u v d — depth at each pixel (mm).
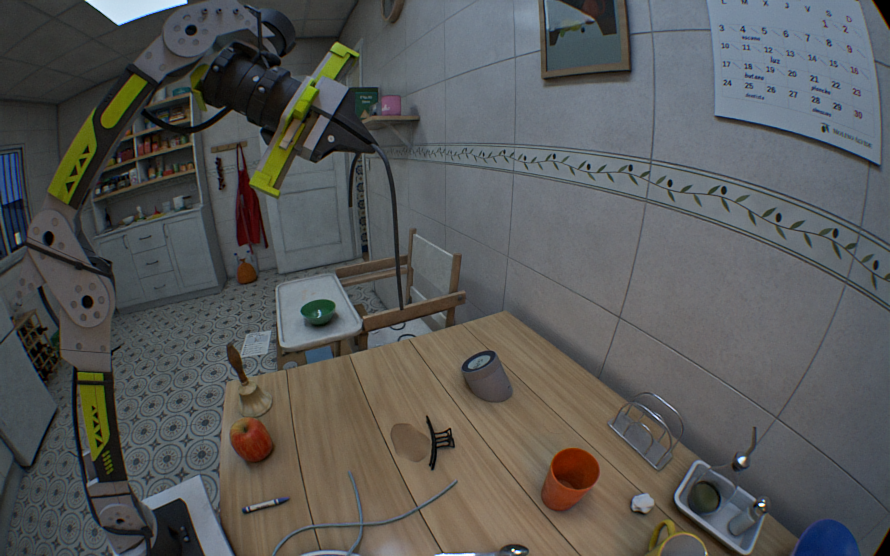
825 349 173
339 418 538
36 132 928
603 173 541
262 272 3116
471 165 971
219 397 1430
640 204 480
